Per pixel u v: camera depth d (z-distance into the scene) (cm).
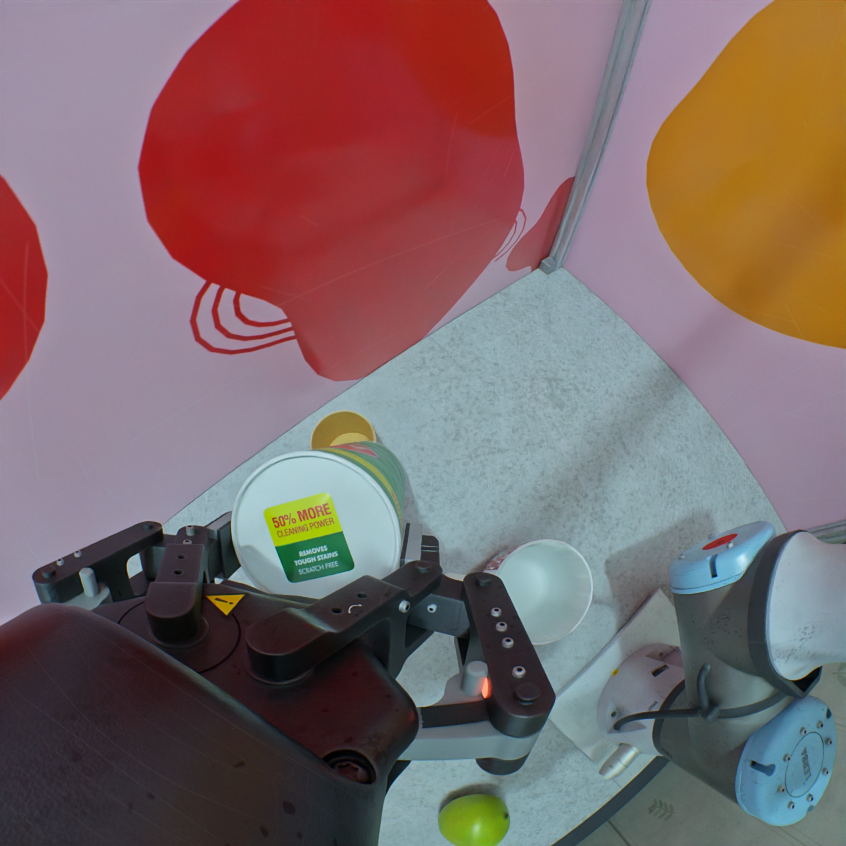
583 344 43.7
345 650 6.8
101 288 14.1
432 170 23.5
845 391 18.3
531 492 36.4
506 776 23.6
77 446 19.4
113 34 5.4
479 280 41.5
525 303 46.3
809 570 9.4
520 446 38.5
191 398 25.8
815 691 16.1
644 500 35.4
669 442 38.0
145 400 22.3
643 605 30.1
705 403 39.2
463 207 29.2
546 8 13.3
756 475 34.8
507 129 23.5
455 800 21.1
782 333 23.7
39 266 10.2
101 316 15.3
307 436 39.4
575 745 23.9
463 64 16.1
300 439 39.3
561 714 25.6
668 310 37.5
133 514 29.9
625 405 40.1
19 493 16.5
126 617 5.9
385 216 24.9
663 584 31.3
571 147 29.8
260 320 25.2
